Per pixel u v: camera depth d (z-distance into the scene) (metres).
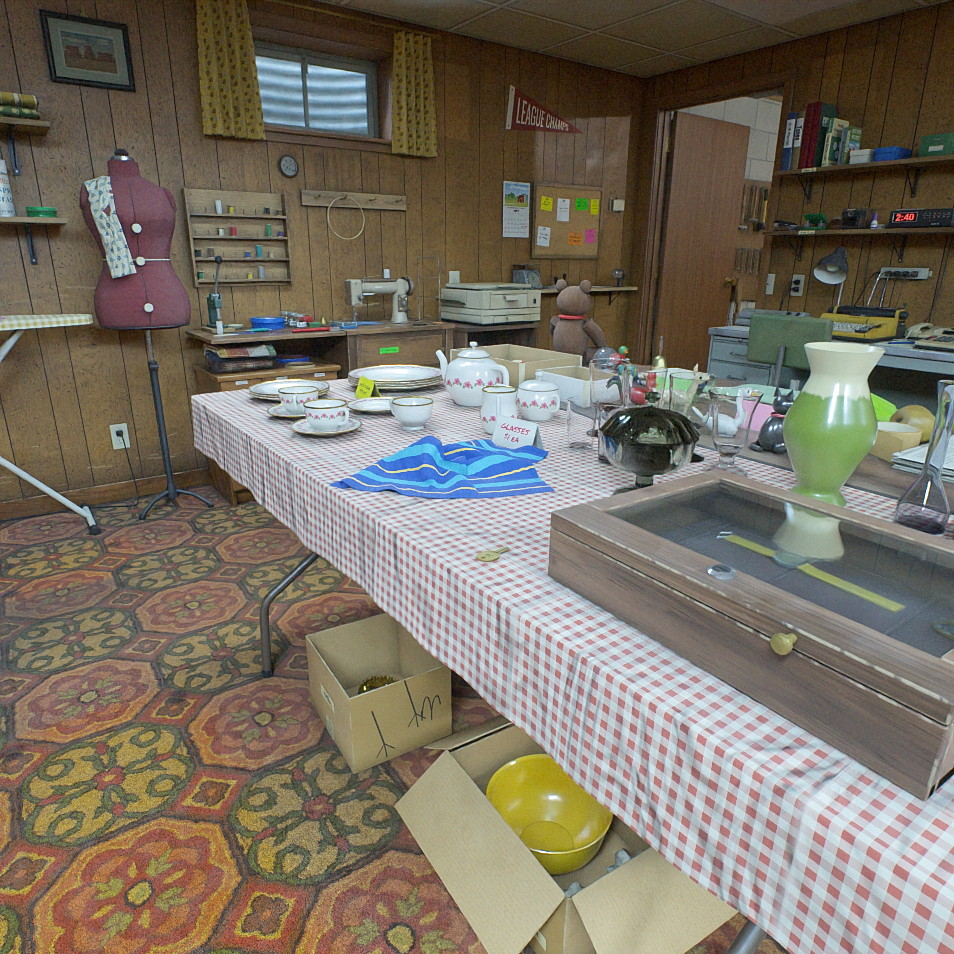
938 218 2.923
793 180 3.612
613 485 1.059
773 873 0.472
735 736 0.504
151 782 1.426
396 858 1.251
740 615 0.540
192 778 1.439
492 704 0.741
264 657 1.767
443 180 3.613
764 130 5.096
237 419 1.466
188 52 2.763
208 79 2.774
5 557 2.478
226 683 1.761
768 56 3.594
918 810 0.436
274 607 2.144
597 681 0.592
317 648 1.647
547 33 3.427
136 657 1.870
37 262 2.645
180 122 2.814
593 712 0.602
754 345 2.965
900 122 3.151
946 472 1.085
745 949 0.768
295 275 3.278
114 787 1.411
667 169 4.594
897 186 3.213
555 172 4.041
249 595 2.218
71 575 2.344
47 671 1.803
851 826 0.423
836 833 0.426
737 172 4.767
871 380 3.421
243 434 1.366
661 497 0.784
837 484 0.959
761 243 5.413
